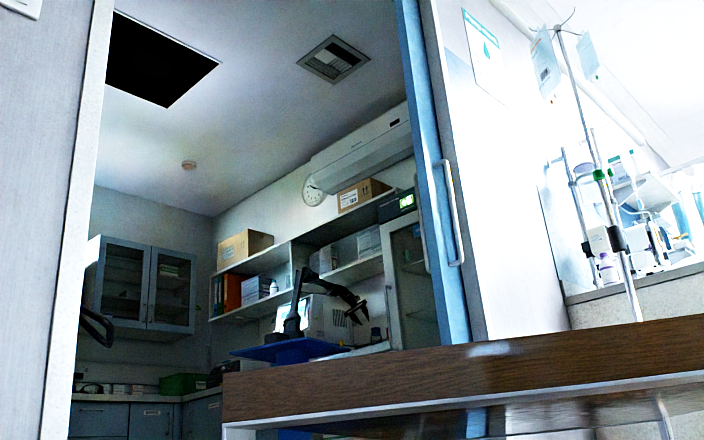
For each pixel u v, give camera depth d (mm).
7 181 836
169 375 4460
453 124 1996
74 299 846
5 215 819
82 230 890
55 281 841
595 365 379
